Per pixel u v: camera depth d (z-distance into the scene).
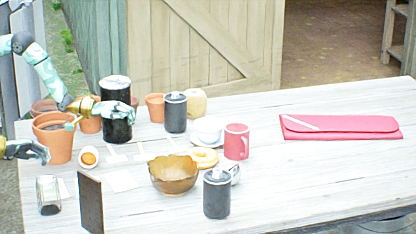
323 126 2.254
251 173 2.042
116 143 2.197
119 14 3.767
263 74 4.078
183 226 1.789
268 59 4.075
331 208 1.872
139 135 2.255
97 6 3.687
